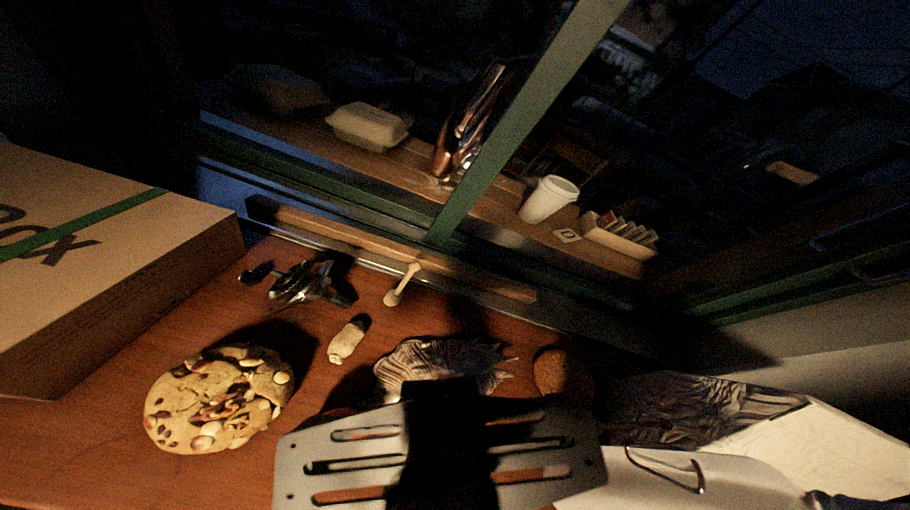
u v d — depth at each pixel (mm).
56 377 178
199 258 249
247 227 347
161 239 216
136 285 199
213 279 284
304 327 283
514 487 121
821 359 343
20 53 279
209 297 270
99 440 181
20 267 170
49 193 210
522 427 128
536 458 125
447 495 83
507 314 406
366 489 211
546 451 126
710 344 440
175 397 185
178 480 181
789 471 234
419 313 348
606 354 419
